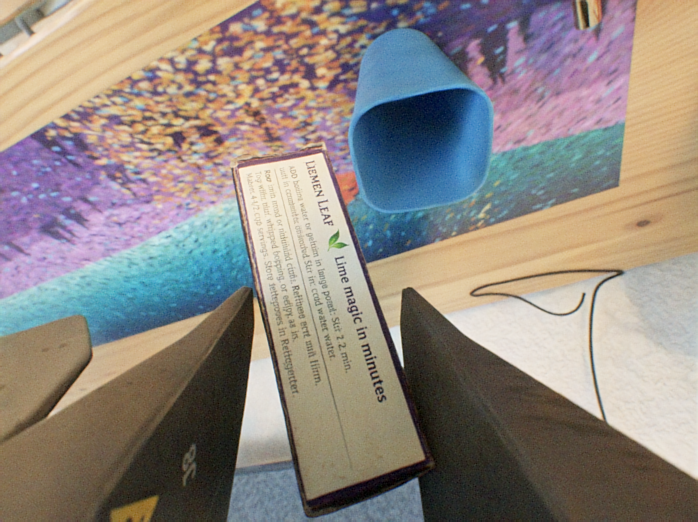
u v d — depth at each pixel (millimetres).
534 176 308
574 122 273
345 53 236
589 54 239
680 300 397
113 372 561
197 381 61
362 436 74
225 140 279
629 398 365
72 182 305
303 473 70
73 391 610
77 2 659
